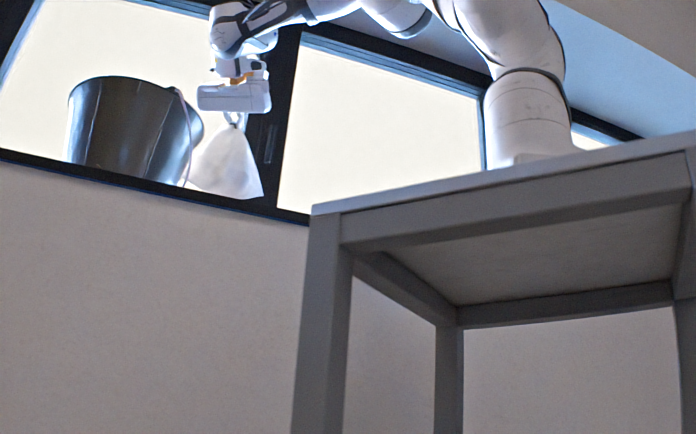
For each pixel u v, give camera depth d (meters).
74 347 0.769
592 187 0.400
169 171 1.066
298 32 1.750
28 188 0.835
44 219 0.827
